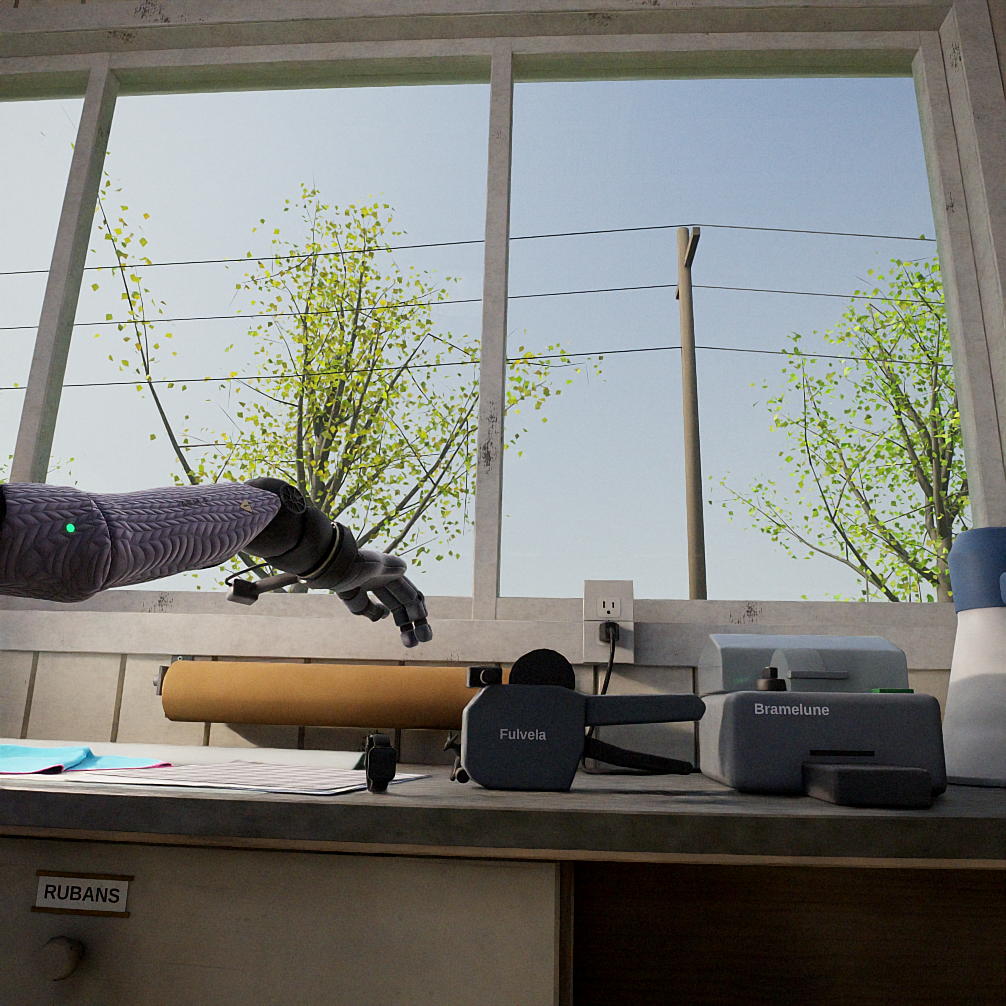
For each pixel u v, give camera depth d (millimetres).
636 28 1506
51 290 1444
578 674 1173
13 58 1589
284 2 1510
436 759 1154
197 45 1565
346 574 757
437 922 624
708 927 1050
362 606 829
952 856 586
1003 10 1426
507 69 1508
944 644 1146
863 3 1436
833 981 1024
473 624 1192
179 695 1084
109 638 1218
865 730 773
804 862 592
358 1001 612
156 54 1568
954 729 951
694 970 1037
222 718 1090
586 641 1136
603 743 787
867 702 780
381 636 1195
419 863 635
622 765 784
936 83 1449
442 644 1187
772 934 1043
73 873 646
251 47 1558
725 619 1229
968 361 1311
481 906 625
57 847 654
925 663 1141
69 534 508
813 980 1026
